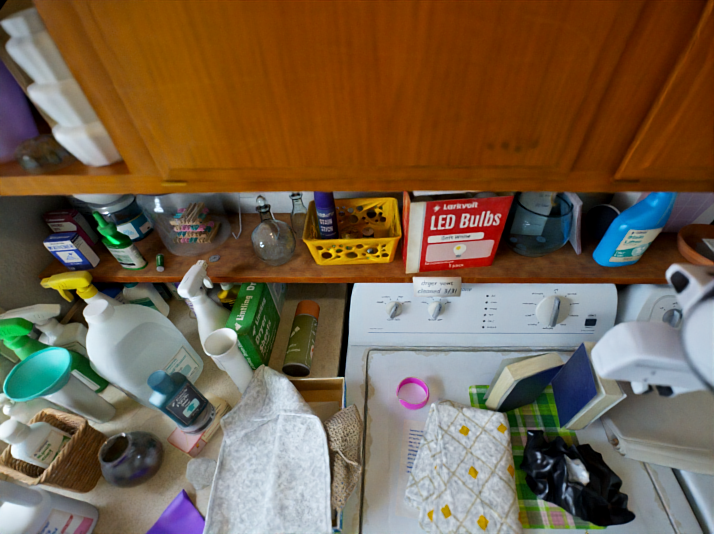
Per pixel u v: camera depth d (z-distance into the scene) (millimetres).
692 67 322
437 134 373
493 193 644
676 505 611
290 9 292
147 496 636
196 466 647
